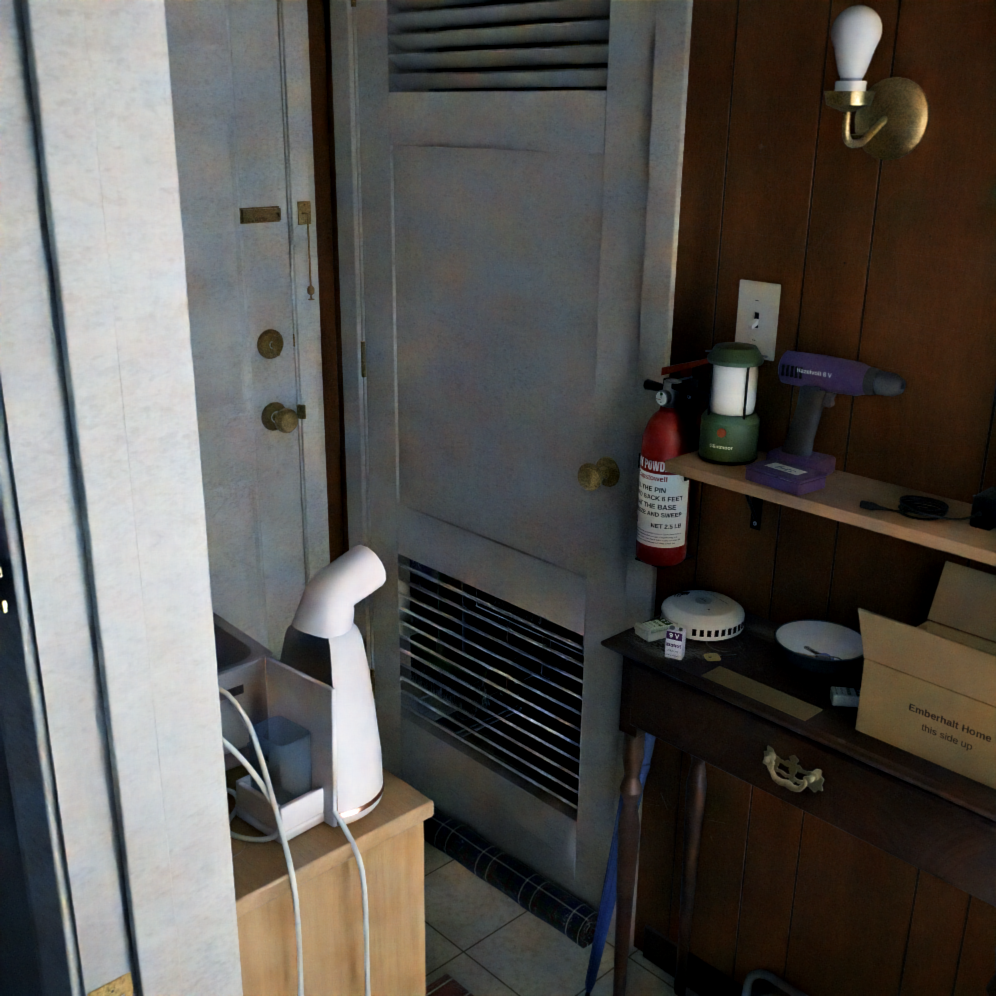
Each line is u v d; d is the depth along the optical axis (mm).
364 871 1068
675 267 1775
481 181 2074
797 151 1581
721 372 1630
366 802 1102
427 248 2227
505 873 2329
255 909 1014
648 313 1823
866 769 1433
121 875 797
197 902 851
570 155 1903
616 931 1896
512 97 1960
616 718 2111
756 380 1641
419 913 1175
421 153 2179
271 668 1102
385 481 2492
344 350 2471
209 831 842
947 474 1522
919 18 1418
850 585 1672
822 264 1591
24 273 648
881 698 1427
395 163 2242
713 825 1985
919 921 1712
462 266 2163
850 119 1394
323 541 2610
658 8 1682
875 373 1510
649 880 2139
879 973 1789
